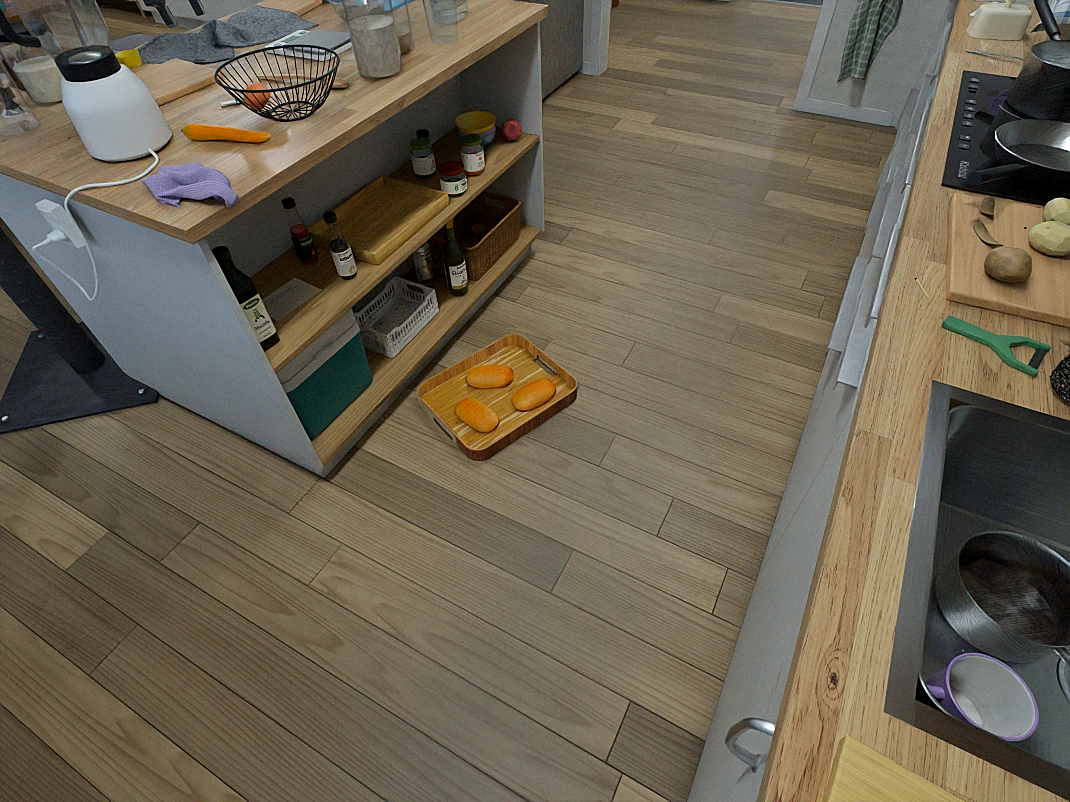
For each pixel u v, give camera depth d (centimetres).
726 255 246.9
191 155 125.3
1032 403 74.1
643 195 280.0
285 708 136.7
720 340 213.3
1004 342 80.1
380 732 132.9
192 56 163.5
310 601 153.5
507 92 208.9
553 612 149.7
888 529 63.3
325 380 167.6
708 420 189.1
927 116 136.4
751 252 247.7
